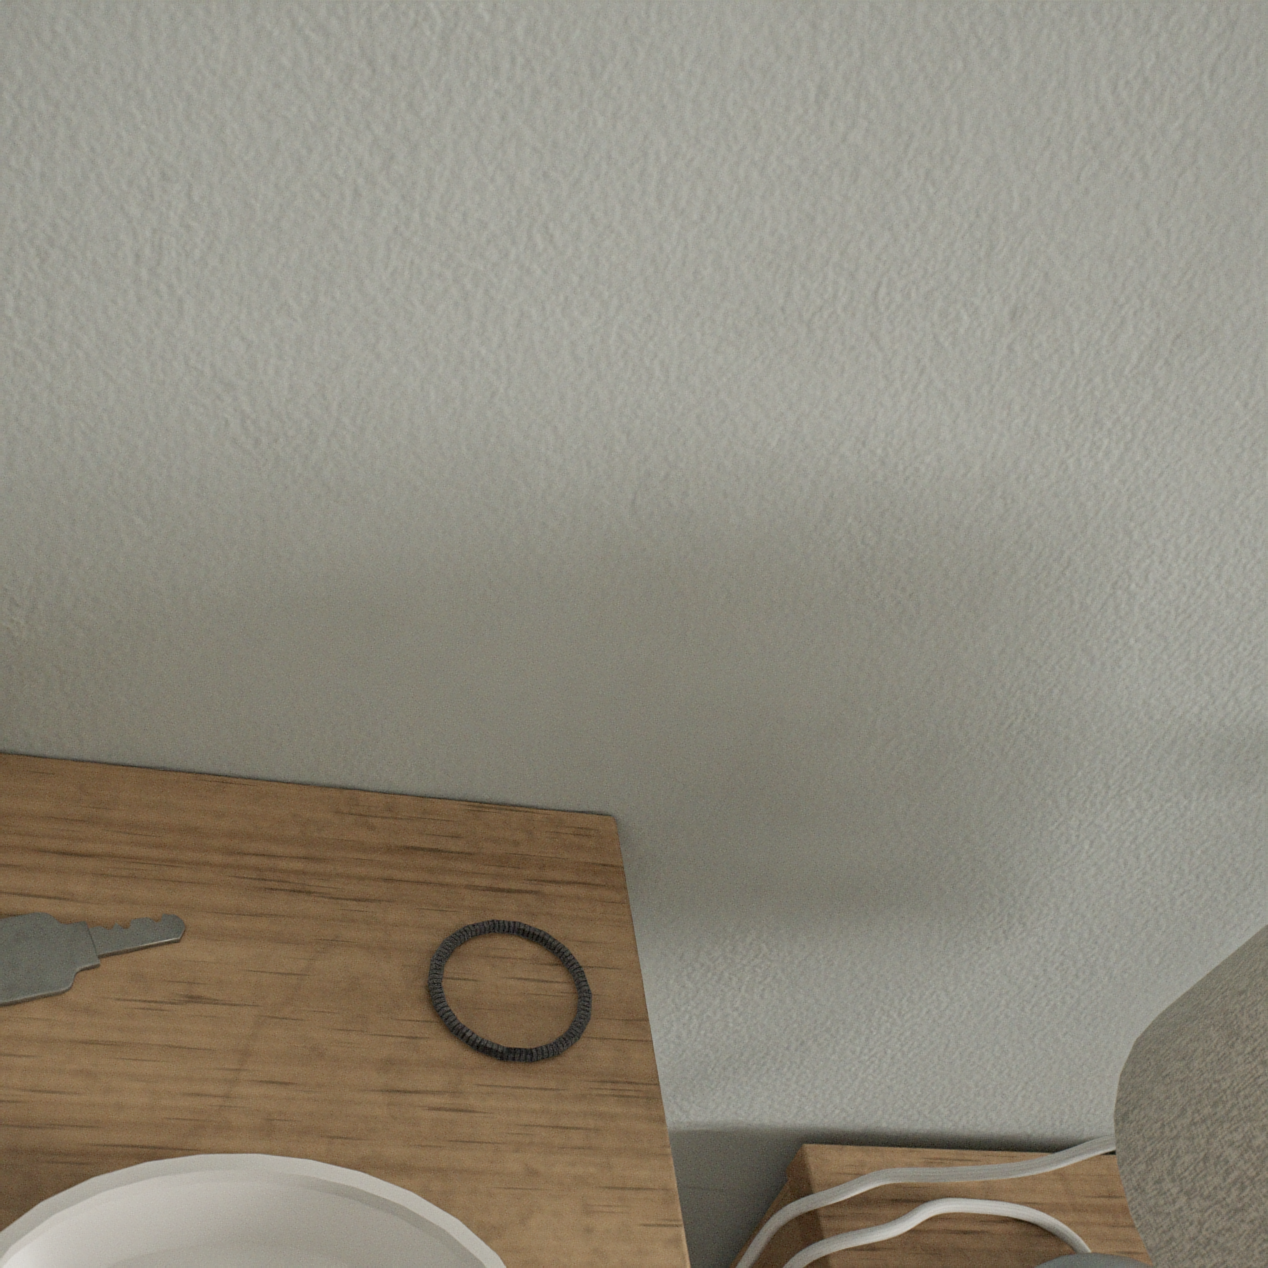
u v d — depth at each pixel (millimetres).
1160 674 513
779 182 384
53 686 461
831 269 402
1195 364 434
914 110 376
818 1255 617
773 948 584
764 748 514
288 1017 438
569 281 395
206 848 470
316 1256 388
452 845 496
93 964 430
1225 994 482
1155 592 489
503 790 512
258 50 348
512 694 485
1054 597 485
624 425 426
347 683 474
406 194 375
